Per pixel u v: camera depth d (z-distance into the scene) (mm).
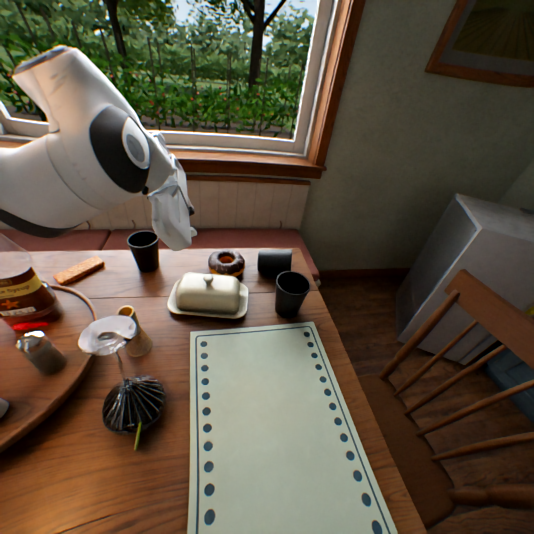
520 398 1200
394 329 1616
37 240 1157
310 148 1343
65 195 246
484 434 1156
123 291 601
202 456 363
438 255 1332
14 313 411
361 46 1000
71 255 674
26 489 320
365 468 376
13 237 1152
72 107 234
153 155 349
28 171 233
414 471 632
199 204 1336
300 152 1400
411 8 955
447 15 994
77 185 241
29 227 263
